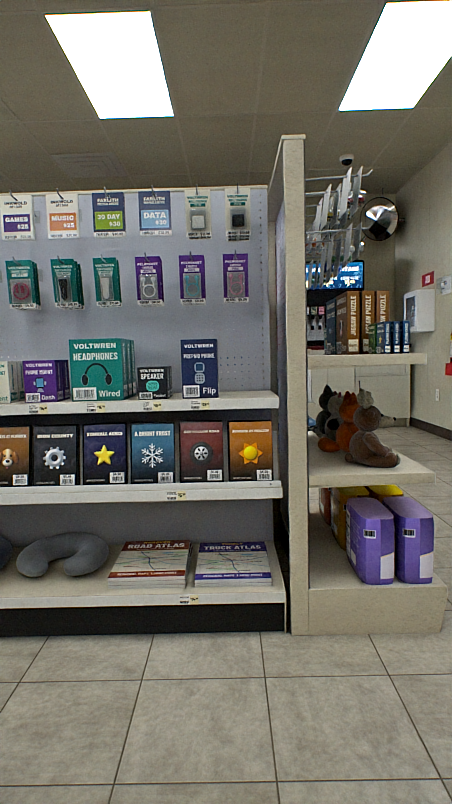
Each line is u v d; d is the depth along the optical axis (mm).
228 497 1478
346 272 5410
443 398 4744
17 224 1594
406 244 5607
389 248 5985
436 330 4863
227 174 5147
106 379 1536
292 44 3020
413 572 1480
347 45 3045
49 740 1100
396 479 1436
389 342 1423
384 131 4246
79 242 1765
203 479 1531
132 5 2650
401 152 4703
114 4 2639
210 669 1334
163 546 1743
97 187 5428
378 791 950
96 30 2838
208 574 1536
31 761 1044
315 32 2914
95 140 4266
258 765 1018
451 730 1097
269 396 1540
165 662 1371
